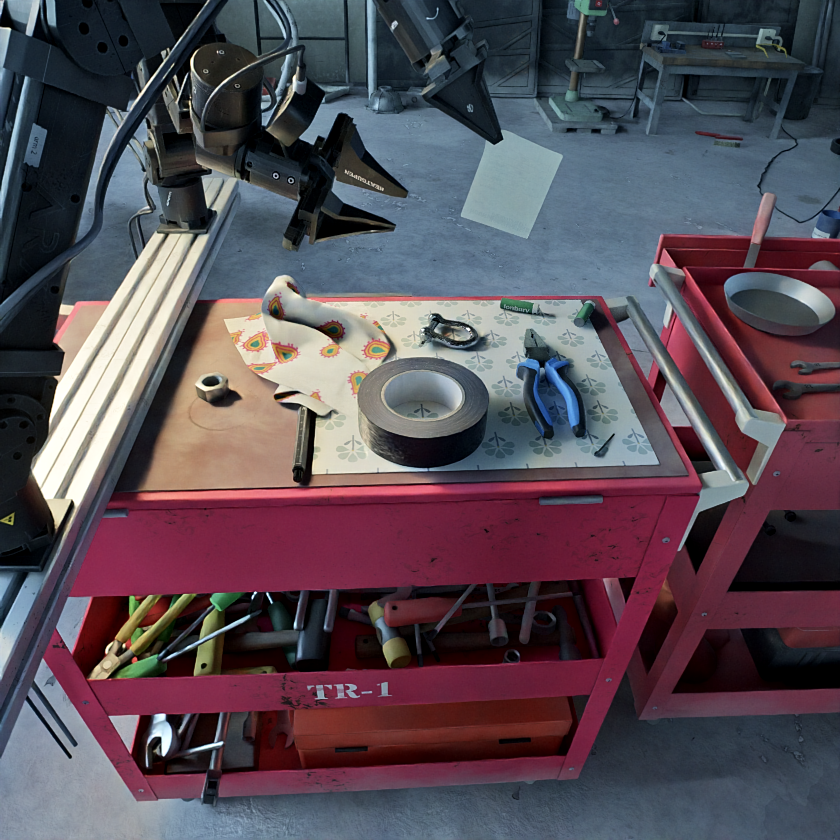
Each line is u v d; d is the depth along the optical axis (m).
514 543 0.677
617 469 0.648
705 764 1.191
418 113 4.228
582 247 2.799
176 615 0.894
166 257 0.874
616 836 1.097
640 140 3.941
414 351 0.791
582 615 0.965
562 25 4.426
